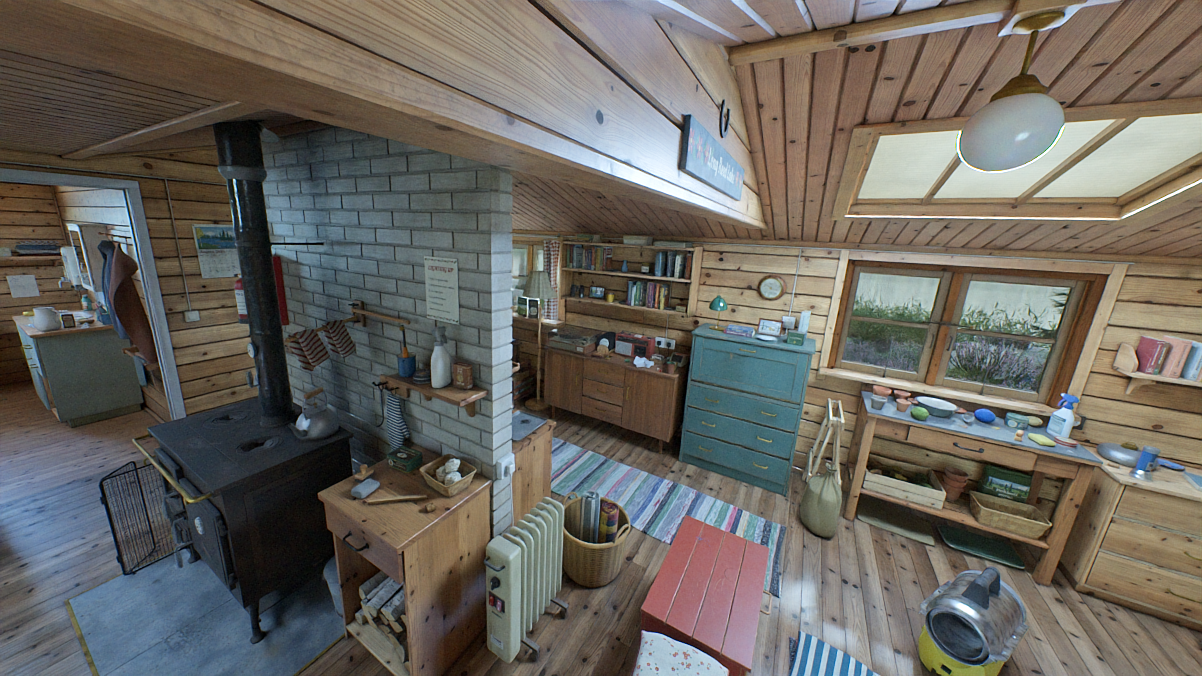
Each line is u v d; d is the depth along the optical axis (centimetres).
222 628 174.3
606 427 373.5
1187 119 123.6
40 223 412.0
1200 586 189.0
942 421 233.6
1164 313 205.1
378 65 29.2
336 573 177.2
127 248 306.5
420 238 163.7
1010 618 164.4
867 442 248.3
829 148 163.8
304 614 182.2
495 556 149.4
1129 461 205.7
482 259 147.6
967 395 246.8
